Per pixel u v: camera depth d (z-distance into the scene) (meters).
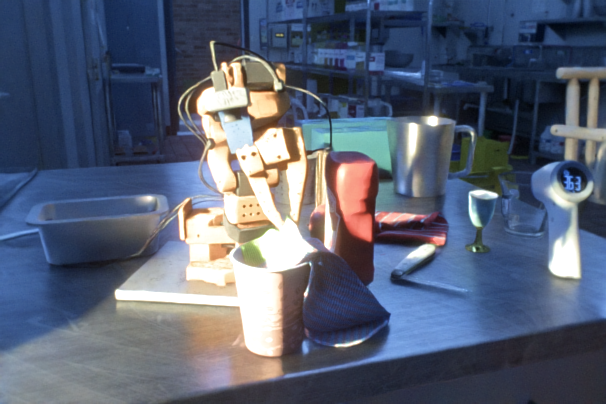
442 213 0.953
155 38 6.503
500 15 6.732
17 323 0.573
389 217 0.910
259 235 0.630
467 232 0.858
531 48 6.189
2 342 0.537
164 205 0.761
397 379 0.524
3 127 2.185
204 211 0.678
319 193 0.915
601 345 0.600
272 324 0.501
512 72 5.752
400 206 0.992
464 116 7.103
